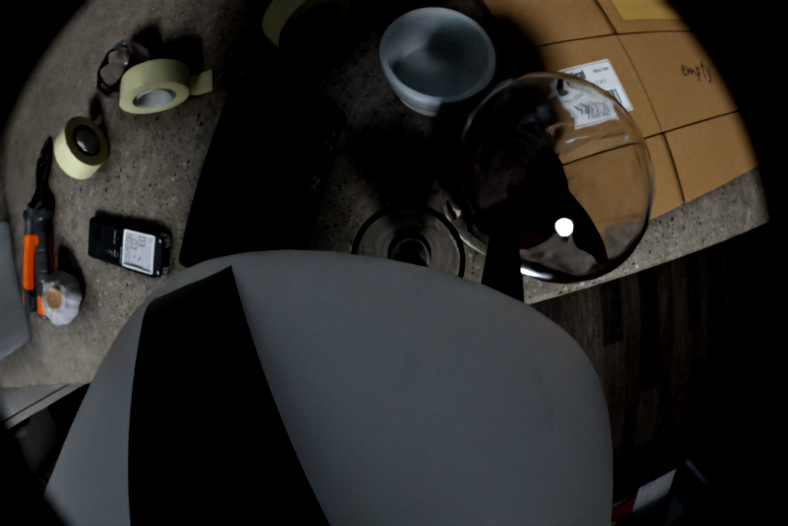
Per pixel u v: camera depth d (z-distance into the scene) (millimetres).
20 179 263
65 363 287
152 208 242
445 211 200
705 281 1002
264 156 185
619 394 1119
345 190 224
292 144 183
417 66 201
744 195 179
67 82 236
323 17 190
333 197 225
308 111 179
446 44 194
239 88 181
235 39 214
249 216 191
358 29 205
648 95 179
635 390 1108
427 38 190
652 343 1073
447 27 173
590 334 1102
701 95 168
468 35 170
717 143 172
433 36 187
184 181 235
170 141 232
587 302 1088
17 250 278
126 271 254
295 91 178
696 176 182
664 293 1040
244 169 188
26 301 251
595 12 173
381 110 213
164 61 179
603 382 1121
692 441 1102
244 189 189
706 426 1081
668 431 1075
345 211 226
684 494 1148
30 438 1183
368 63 209
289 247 72
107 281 258
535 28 184
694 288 1015
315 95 177
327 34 201
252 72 217
